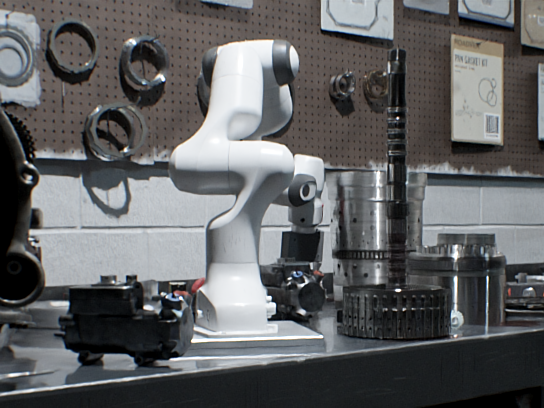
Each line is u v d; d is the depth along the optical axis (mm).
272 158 2033
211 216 2976
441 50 3564
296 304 2393
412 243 2681
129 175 2791
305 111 3161
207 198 2969
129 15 2741
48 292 2630
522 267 3933
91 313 1703
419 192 2689
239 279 2030
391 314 2061
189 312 1742
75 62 2641
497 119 3750
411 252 2476
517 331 2223
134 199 2803
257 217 2057
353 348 1936
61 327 1743
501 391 2183
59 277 2663
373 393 1928
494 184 3825
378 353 1934
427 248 2411
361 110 3319
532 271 3976
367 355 1915
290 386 1792
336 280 2722
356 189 2638
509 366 2198
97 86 2685
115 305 1694
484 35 3714
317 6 3180
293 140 3133
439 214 3630
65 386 1507
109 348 1722
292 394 1796
